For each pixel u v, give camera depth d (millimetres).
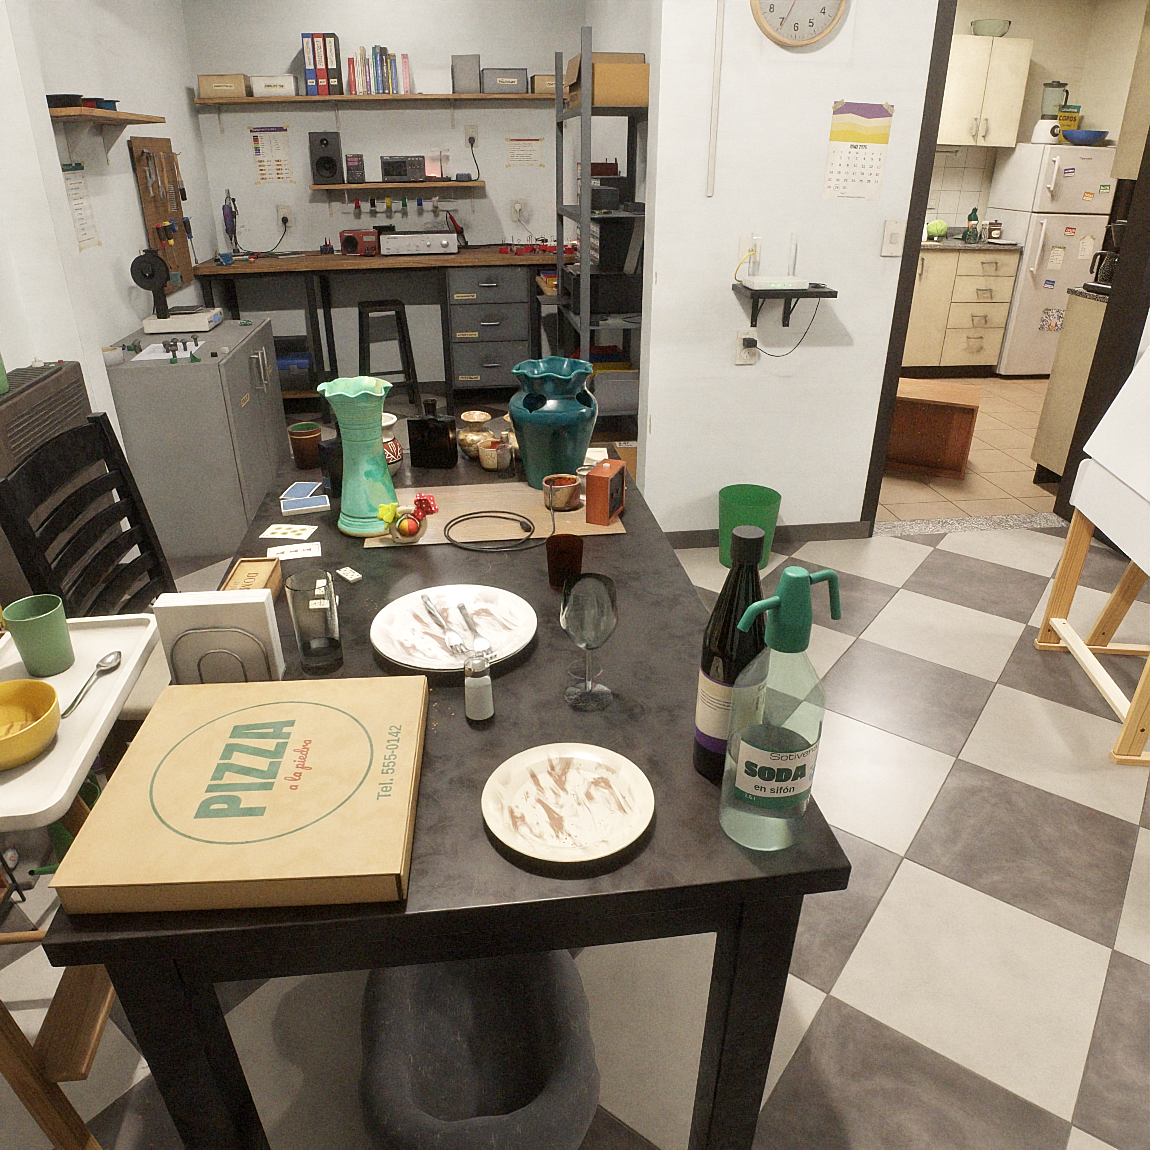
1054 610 2552
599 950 1634
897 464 4119
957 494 3808
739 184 2700
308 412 5039
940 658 2572
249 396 3266
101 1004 1136
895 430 4077
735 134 2628
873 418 3143
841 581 3037
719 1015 1018
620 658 1199
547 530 1594
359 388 1549
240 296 4999
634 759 1000
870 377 3066
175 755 937
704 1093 1115
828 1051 1436
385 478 1560
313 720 996
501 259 4484
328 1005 1522
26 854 1813
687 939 1655
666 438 3075
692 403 3026
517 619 1260
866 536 3370
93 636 1168
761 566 3114
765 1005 984
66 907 782
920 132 2688
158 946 774
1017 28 5280
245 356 3234
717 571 3112
